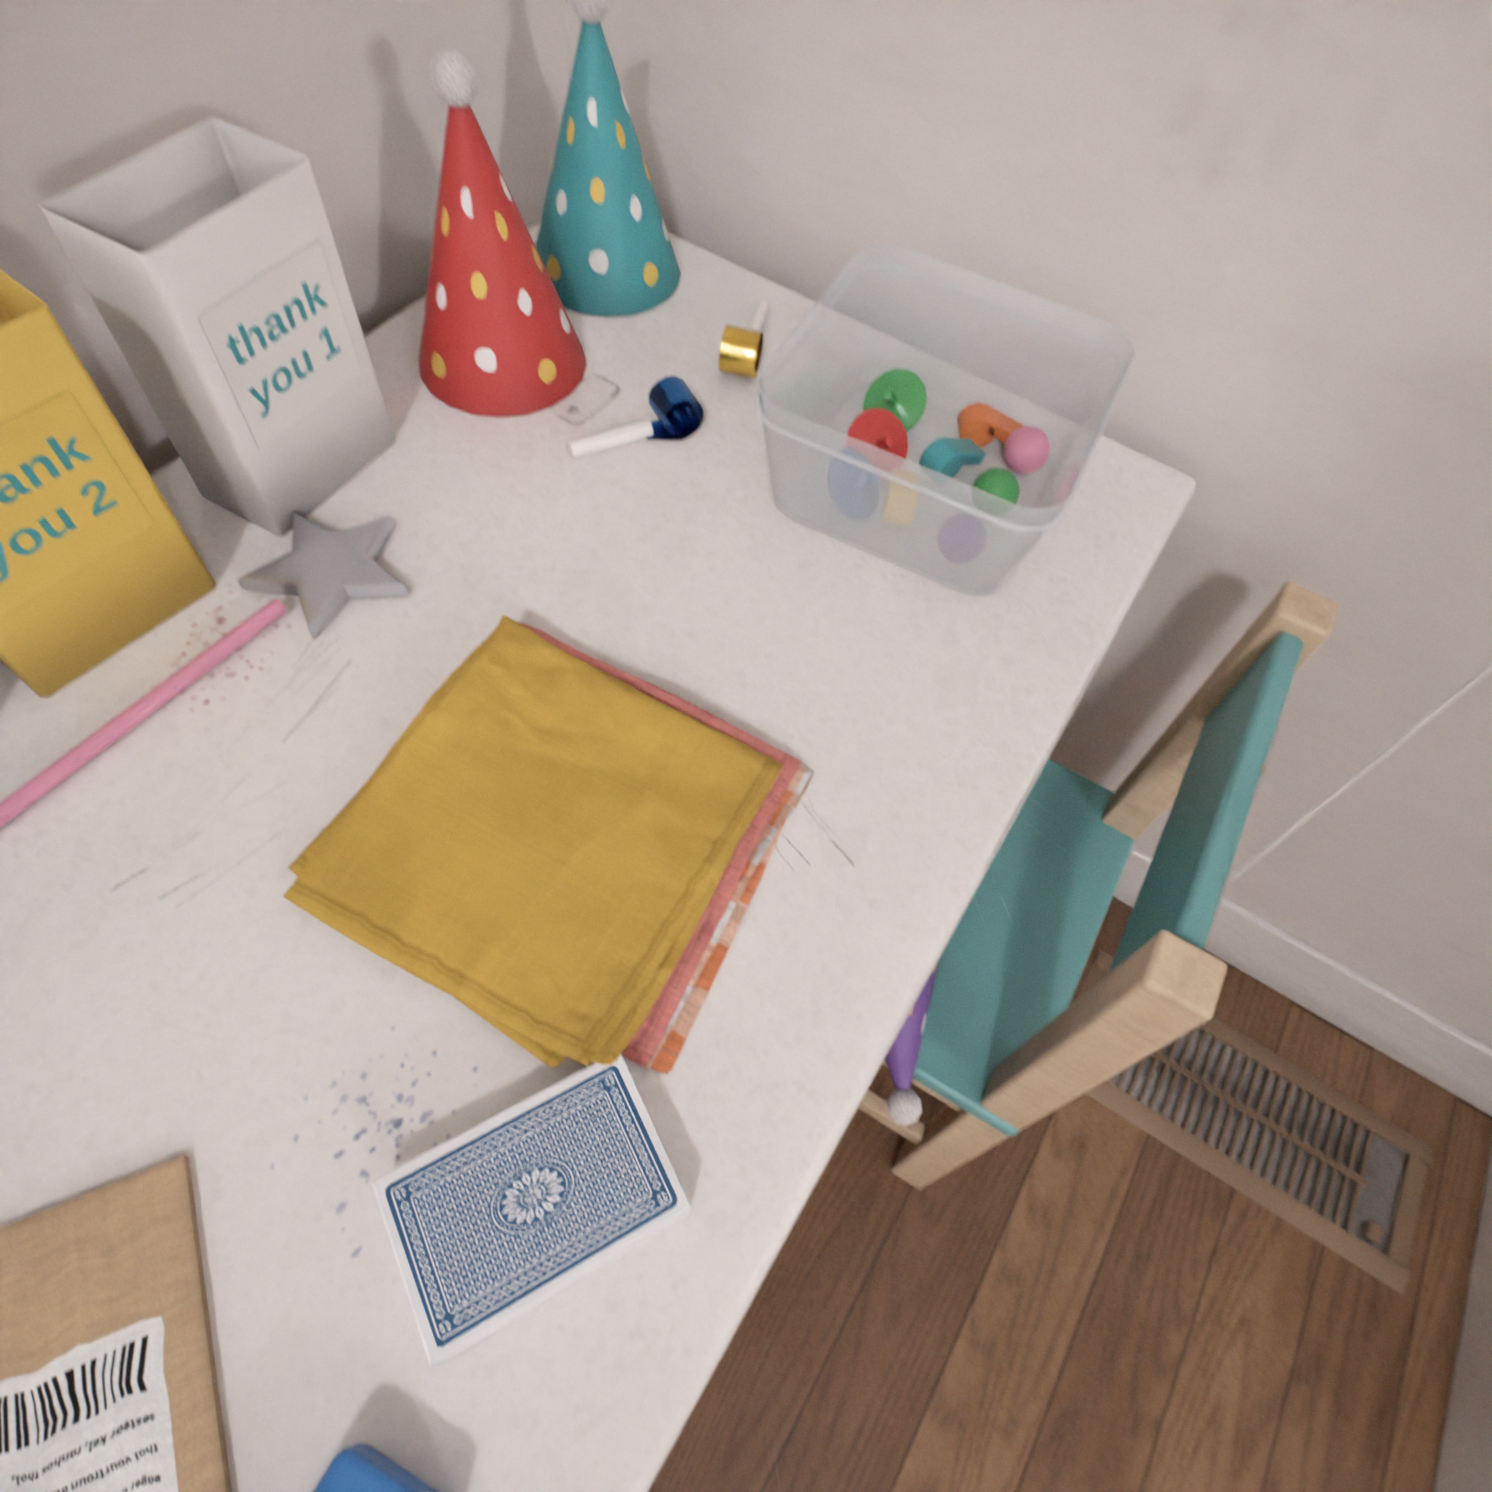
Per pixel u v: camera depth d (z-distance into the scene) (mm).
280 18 474
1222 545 637
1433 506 546
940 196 576
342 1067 353
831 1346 747
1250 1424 746
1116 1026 418
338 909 373
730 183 648
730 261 693
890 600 500
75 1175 326
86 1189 324
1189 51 460
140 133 445
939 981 621
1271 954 902
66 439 366
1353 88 436
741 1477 698
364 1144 340
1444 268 465
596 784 411
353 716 432
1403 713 652
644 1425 304
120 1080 343
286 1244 321
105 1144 332
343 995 366
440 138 592
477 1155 324
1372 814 728
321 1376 303
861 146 581
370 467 515
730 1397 723
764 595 494
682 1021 371
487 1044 362
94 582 409
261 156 414
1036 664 486
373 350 566
